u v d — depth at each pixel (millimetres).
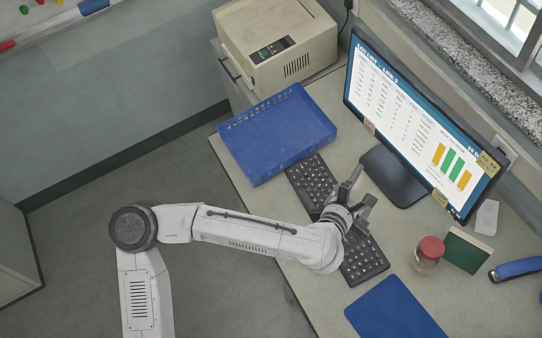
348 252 1369
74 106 2101
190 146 2572
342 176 1521
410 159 1333
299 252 911
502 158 1019
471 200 1174
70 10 1735
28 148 2155
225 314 2086
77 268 2290
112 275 2248
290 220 1465
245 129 1661
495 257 1332
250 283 2141
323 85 1722
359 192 1484
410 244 1380
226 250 2237
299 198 1490
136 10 1892
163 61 2153
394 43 1579
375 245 1371
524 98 1230
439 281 1317
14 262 2069
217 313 2093
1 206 2228
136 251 961
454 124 1085
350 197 1479
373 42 1233
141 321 968
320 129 1620
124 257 976
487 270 1316
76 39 1860
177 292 2165
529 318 1241
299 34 1750
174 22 2023
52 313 2192
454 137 1109
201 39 2165
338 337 1276
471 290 1295
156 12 1943
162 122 2455
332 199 1041
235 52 1862
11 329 2178
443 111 1099
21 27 1700
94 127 2252
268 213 1487
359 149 1564
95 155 2400
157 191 2452
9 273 2024
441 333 1246
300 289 1353
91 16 1716
